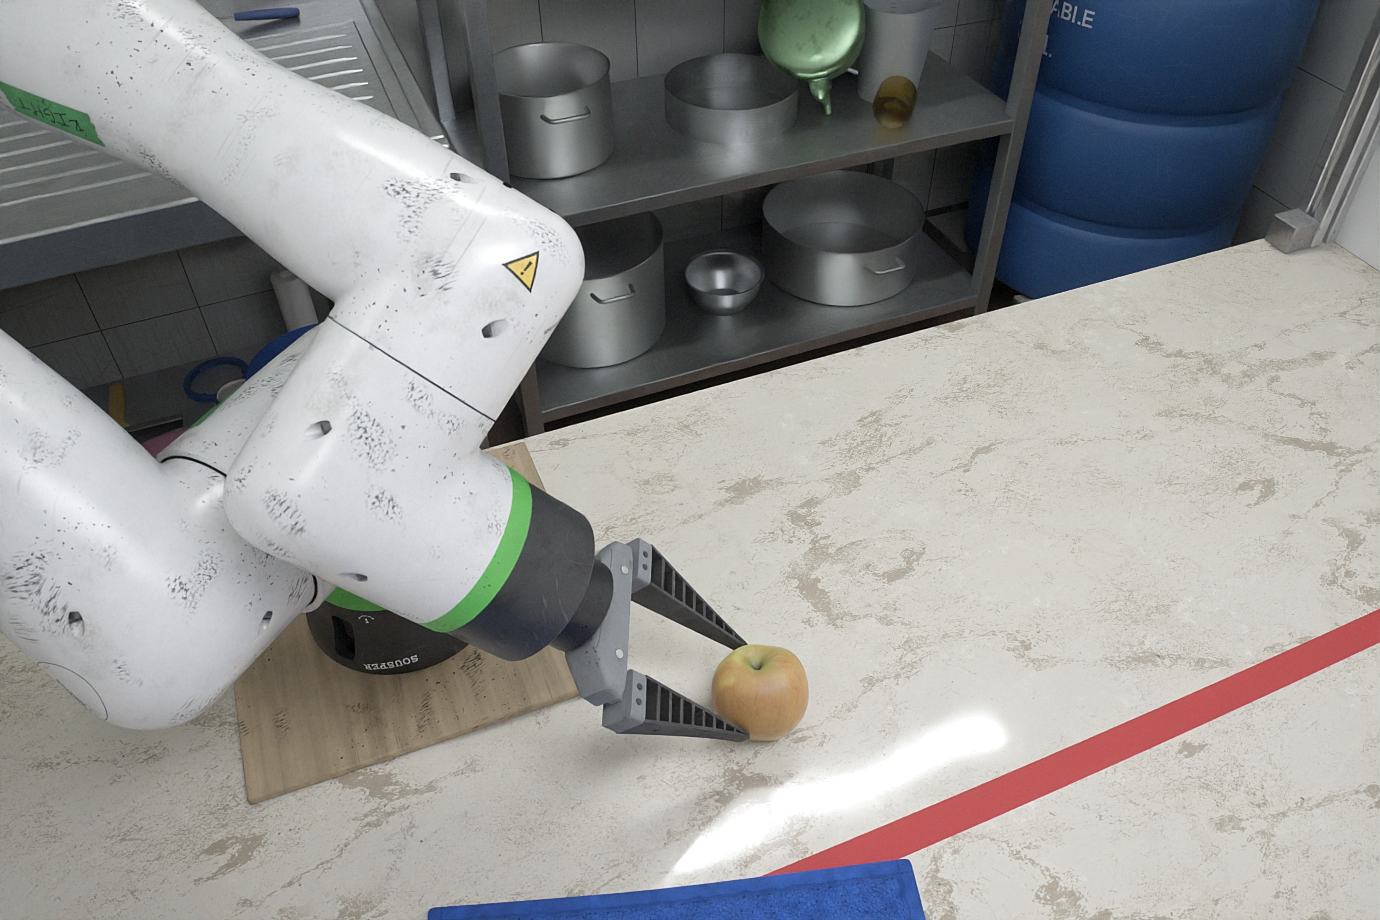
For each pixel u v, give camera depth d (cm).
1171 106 199.4
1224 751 74.0
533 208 53.9
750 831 70.5
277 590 60.5
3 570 52.3
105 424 57.2
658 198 183.7
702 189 186.0
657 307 215.5
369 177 52.0
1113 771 73.2
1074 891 66.9
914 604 84.4
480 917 66.0
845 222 254.0
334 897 67.4
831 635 82.3
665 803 72.1
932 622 83.1
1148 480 94.2
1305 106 227.6
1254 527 89.8
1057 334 110.1
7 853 69.5
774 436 99.2
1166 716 76.3
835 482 94.6
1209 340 109.1
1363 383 103.8
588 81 196.1
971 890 67.2
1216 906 65.9
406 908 66.9
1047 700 77.6
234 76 54.1
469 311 51.7
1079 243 224.7
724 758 74.6
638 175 188.2
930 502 92.6
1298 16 191.4
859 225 253.0
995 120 202.7
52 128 57.5
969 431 99.3
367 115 54.4
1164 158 206.8
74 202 133.9
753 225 254.4
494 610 57.3
